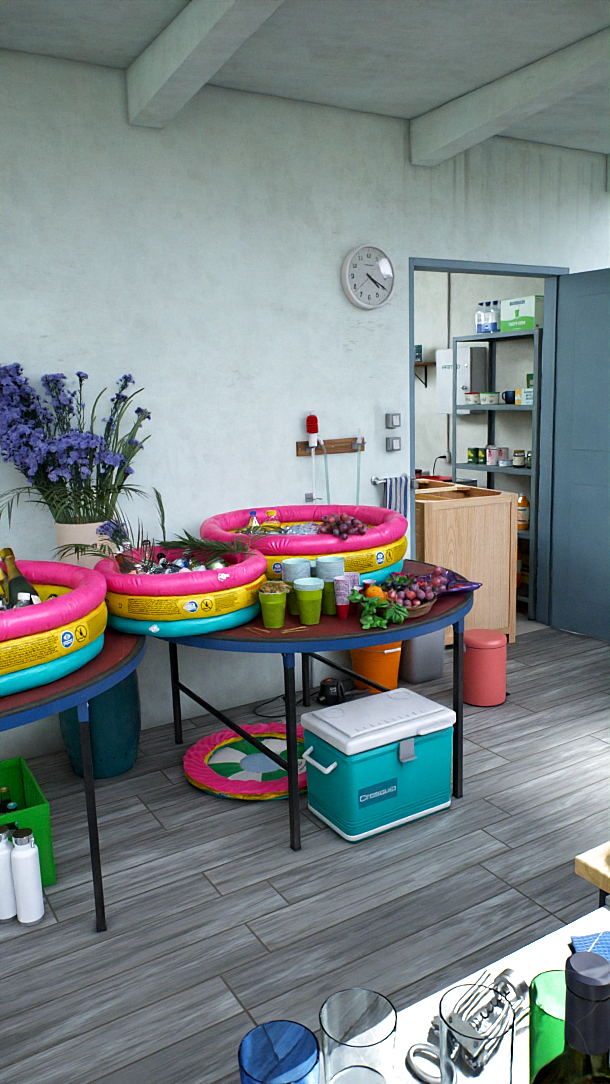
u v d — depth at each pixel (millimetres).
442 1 2724
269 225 3635
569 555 4798
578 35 3027
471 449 5535
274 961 2158
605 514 4570
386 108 3755
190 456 3601
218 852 2677
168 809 2964
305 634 2527
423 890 2441
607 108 3853
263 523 3469
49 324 3211
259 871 2564
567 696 3905
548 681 4108
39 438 2873
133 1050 1880
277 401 3786
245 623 2667
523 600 5203
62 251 3196
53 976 2128
